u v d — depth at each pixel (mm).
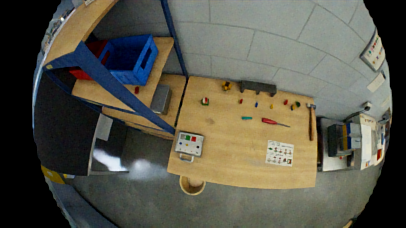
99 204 1276
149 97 531
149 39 508
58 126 489
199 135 814
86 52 186
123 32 654
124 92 351
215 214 1348
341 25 330
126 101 367
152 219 1297
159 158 1611
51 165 325
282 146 804
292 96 937
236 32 588
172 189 1467
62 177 1288
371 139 716
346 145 774
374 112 715
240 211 1352
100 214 1180
